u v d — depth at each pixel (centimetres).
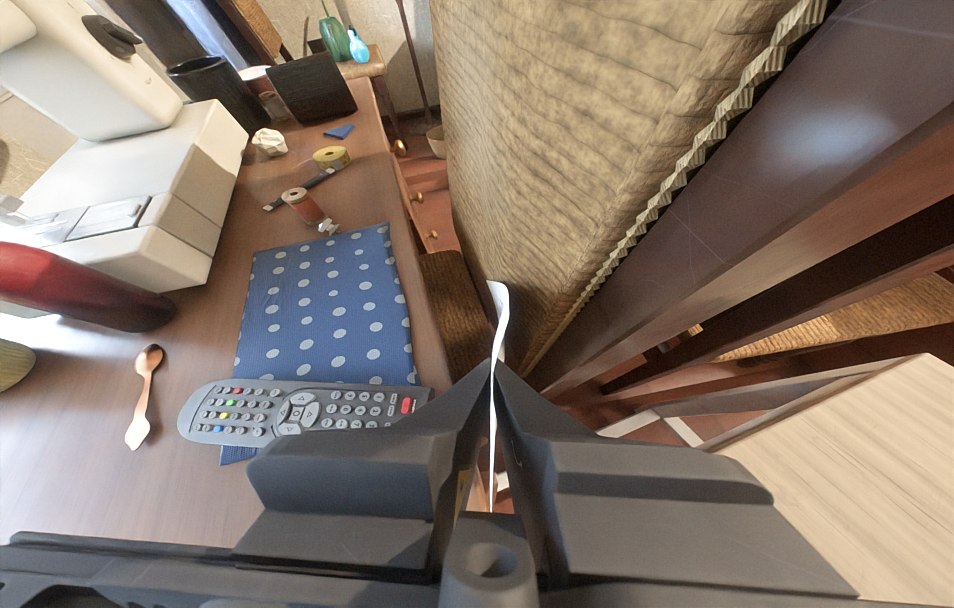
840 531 20.9
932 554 19.7
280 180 40.6
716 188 8.1
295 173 41.2
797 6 5.3
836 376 31.3
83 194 30.7
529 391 8.8
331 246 31.6
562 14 9.1
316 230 33.7
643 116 8.0
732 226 8.0
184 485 20.0
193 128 37.2
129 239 25.3
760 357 79.2
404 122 199.2
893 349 61.7
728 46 5.8
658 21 6.8
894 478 22.1
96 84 32.2
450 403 8.1
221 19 123.1
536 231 15.7
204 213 32.5
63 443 22.7
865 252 18.7
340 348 24.4
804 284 23.1
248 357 25.0
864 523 20.9
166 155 33.7
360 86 56.4
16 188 66.0
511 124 14.1
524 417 7.3
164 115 36.7
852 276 19.9
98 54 30.8
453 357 49.9
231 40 122.1
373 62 138.0
